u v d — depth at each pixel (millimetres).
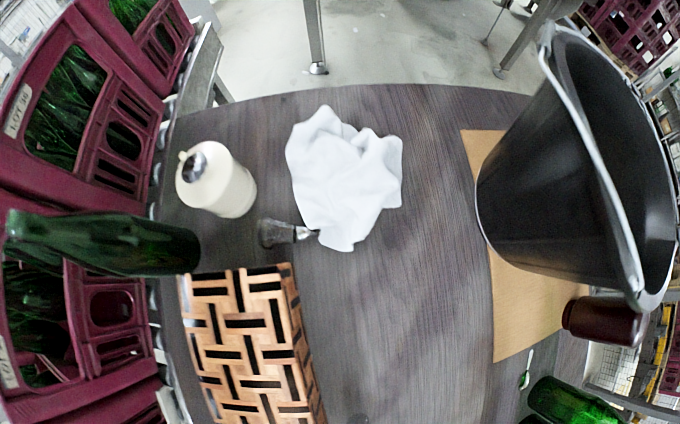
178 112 425
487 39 1270
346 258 342
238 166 293
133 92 303
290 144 336
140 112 336
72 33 111
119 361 197
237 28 1371
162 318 316
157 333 310
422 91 415
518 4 1616
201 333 234
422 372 294
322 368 300
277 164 379
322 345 309
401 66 1222
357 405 281
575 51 141
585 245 122
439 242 345
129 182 313
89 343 151
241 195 306
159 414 232
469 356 296
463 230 348
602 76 148
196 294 247
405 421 269
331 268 338
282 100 411
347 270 337
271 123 399
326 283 333
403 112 402
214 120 406
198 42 485
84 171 206
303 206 342
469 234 347
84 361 126
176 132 403
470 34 1340
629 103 131
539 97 167
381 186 317
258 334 237
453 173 372
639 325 100
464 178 370
